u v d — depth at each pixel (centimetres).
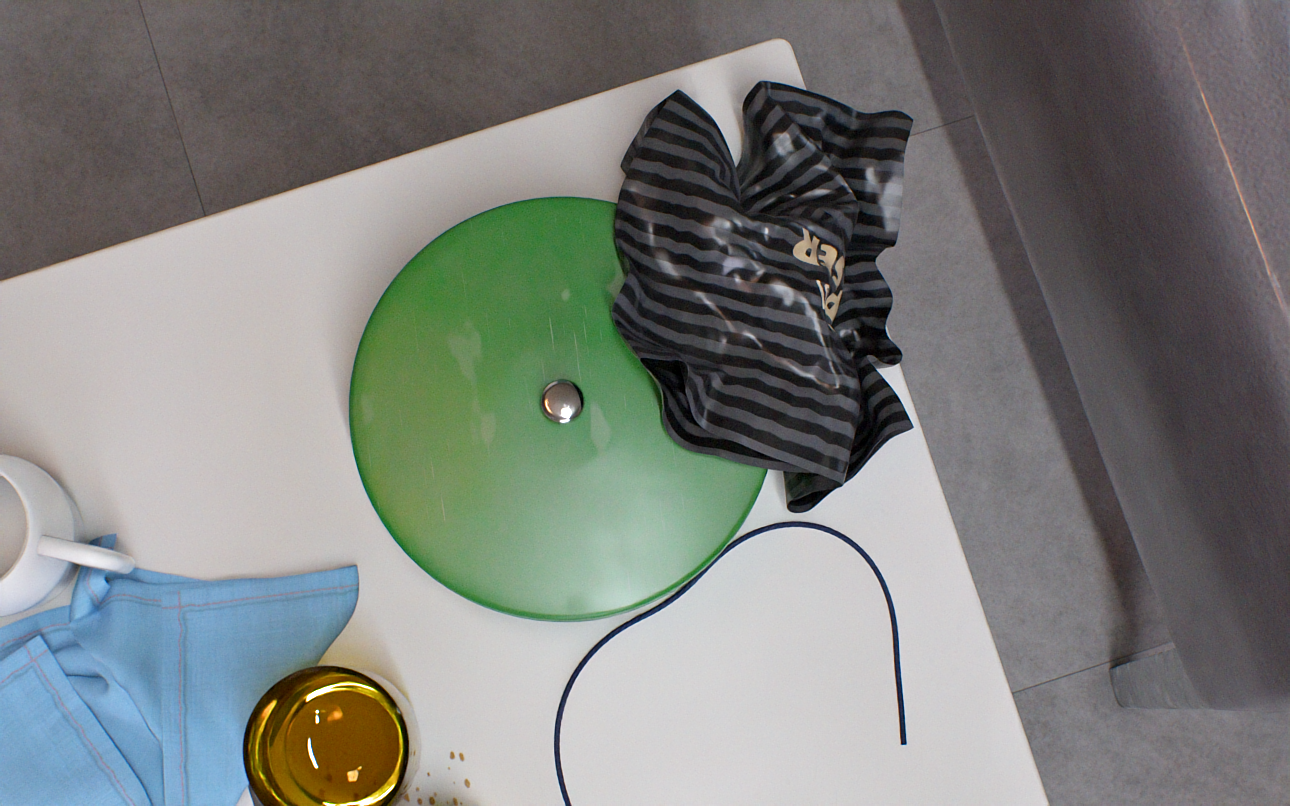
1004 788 115.3
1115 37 125.9
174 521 116.5
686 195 107.7
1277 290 119.8
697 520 107.8
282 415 117.1
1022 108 148.3
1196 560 144.7
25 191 193.6
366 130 194.3
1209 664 151.8
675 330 107.7
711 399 106.9
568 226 109.3
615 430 108.1
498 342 108.6
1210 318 125.7
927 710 115.7
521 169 118.6
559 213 109.4
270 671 113.8
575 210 109.4
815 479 109.2
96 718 114.2
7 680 113.9
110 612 114.5
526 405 108.2
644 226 108.7
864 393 112.7
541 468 107.9
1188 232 124.8
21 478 108.0
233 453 116.9
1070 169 142.0
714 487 108.0
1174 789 188.6
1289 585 128.2
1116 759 188.9
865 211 117.6
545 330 108.6
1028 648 189.8
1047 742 189.0
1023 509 191.1
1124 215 134.3
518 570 107.5
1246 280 120.7
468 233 109.3
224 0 195.5
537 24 195.4
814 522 116.7
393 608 116.1
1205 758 188.9
